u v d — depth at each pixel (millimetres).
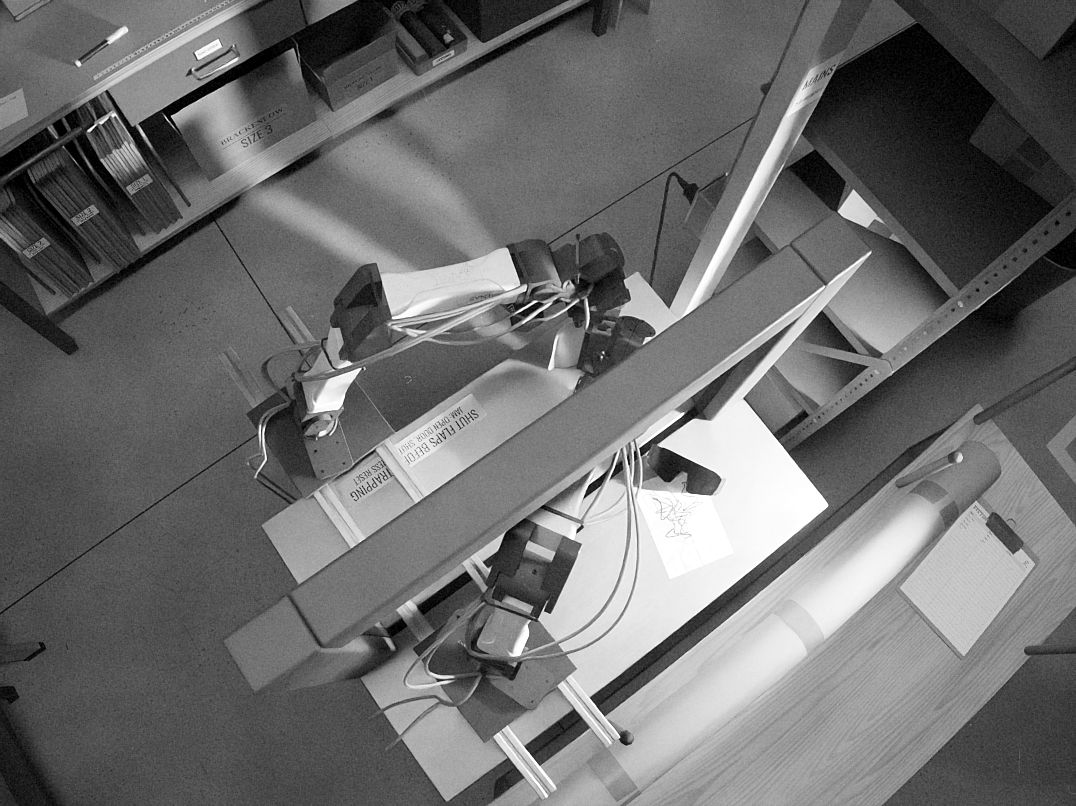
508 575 982
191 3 1642
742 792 1554
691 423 1497
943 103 1296
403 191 2530
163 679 2048
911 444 2344
